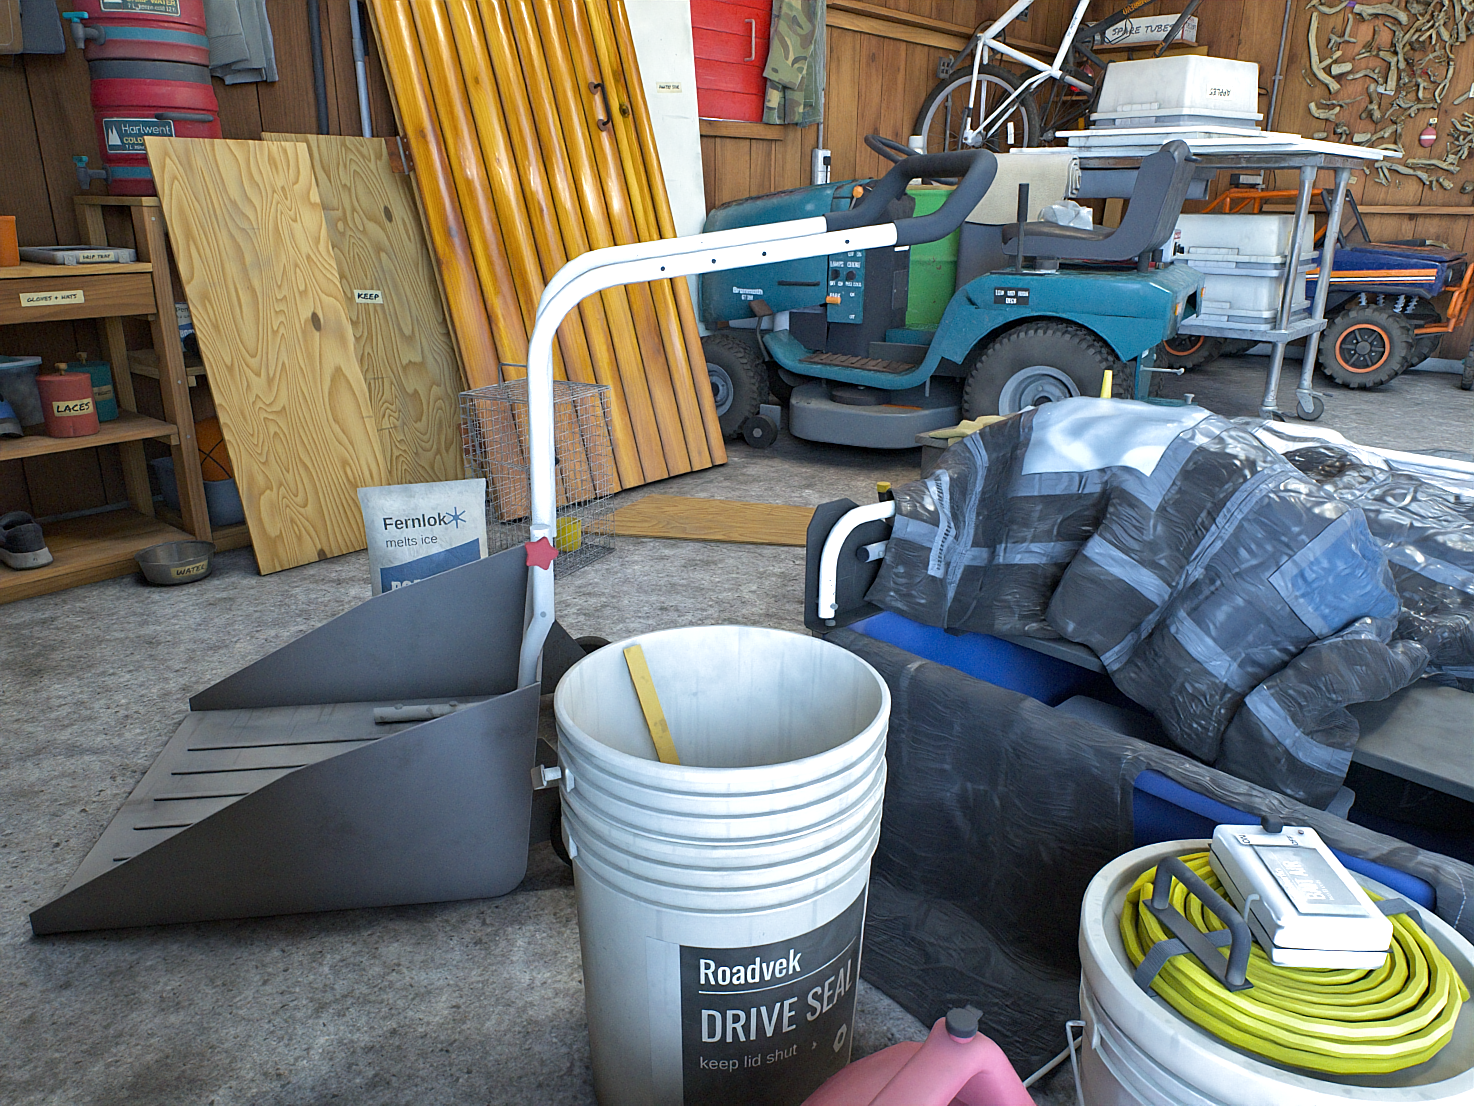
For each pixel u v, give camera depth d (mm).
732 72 4232
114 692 1925
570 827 949
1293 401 4744
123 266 2358
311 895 1333
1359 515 1299
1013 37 5800
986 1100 745
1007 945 1256
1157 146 3965
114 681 1968
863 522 1450
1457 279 5096
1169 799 1086
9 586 2327
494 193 2954
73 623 2228
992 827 1261
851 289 3656
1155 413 4459
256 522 2499
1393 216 5544
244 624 2230
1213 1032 784
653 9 3744
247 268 2509
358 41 2994
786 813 851
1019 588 1496
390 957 1266
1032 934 1226
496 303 2918
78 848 1470
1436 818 1484
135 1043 1136
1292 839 882
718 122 4197
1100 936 869
